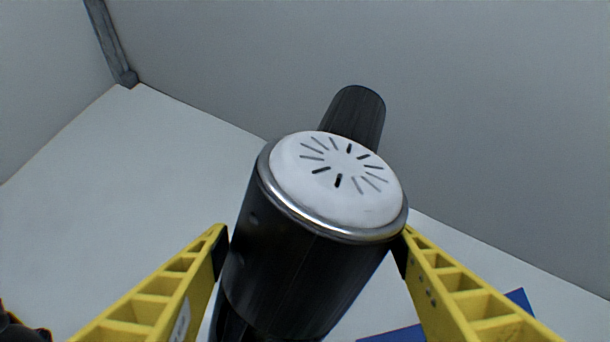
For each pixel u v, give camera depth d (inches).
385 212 4.46
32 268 15.87
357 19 12.17
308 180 4.34
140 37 21.64
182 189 19.38
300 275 4.52
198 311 3.95
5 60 17.45
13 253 16.45
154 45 21.31
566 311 13.43
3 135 19.03
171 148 21.48
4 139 19.18
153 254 16.74
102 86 25.56
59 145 22.32
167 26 19.01
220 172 20.08
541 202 12.58
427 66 11.89
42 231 17.51
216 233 5.20
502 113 11.26
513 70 9.94
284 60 15.81
